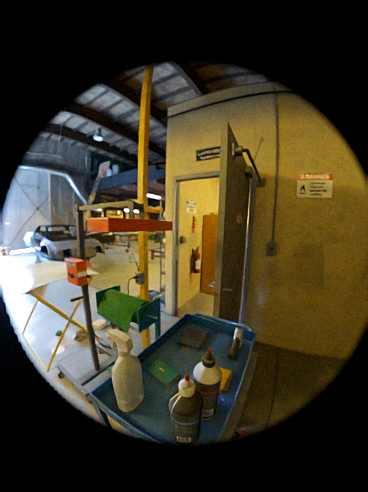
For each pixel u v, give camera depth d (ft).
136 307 2.948
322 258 5.238
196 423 1.152
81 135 26.731
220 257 3.428
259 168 5.842
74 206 33.574
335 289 5.123
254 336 2.663
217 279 3.520
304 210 5.335
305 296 5.626
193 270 10.238
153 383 1.945
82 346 5.948
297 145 5.124
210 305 9.942
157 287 12.617
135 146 34.223
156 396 1.765
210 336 2.950
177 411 1.123
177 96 19.344
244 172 4.866
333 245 5.028
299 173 5.243
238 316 6.455
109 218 2.163
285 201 5.588
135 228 2.583
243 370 2.176
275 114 5.265
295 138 5.113
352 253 4.759
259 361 5.582
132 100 17.703
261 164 5.788
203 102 6.439
